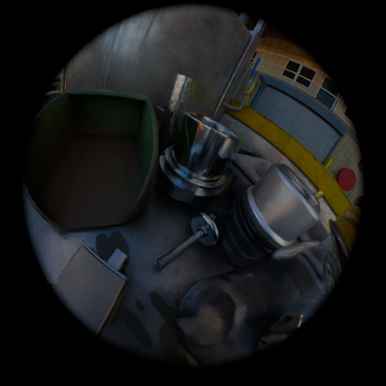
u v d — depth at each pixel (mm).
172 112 171
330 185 265
